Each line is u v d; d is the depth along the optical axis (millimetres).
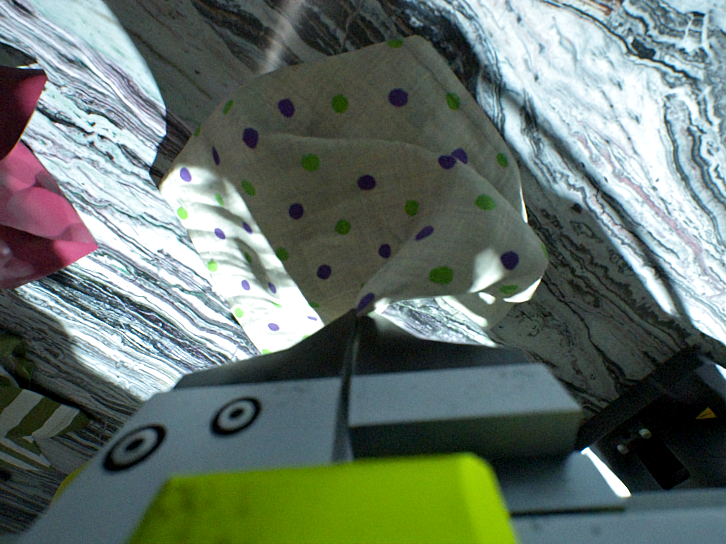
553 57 137
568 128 148
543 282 183
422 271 104
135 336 234
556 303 188
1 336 236
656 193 157
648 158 150
